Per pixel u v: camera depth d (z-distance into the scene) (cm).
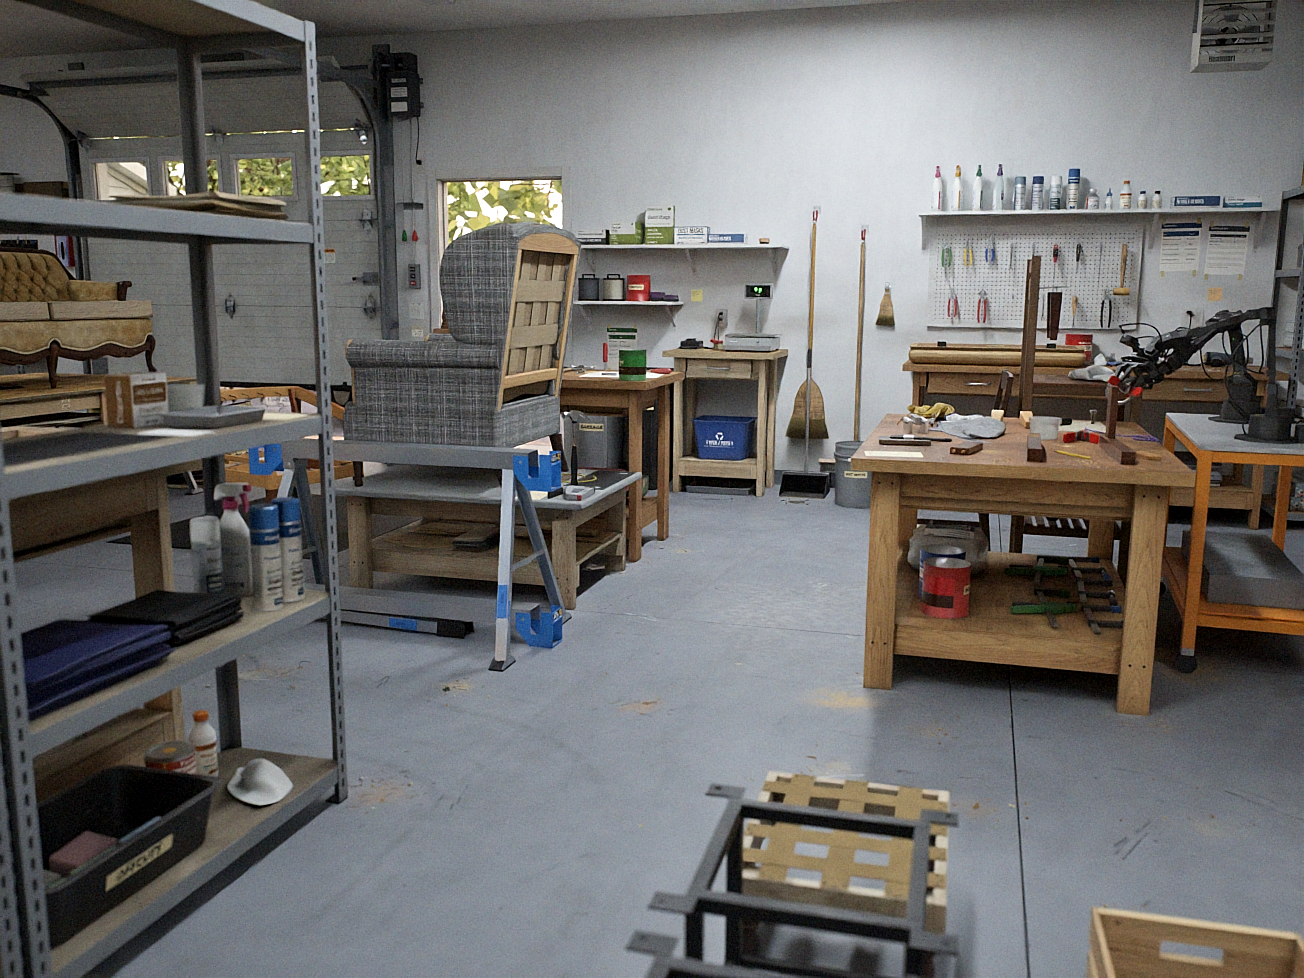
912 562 426.8
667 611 451.9
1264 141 640.8
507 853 256.7
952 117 684.5
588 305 768.2
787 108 710.6
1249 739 325.6
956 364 648.6
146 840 219.7
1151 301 670.8
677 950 219.4
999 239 686.2
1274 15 562.4
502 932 225.1
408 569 475.4
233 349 843.0
